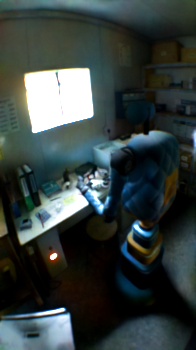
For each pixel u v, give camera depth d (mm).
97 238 1368
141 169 782
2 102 1169
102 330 1069
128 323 1094
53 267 1438
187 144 2075
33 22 1097
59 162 1757
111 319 1146
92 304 1284
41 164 1608
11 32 1002
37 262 1725
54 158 1700
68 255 1805
